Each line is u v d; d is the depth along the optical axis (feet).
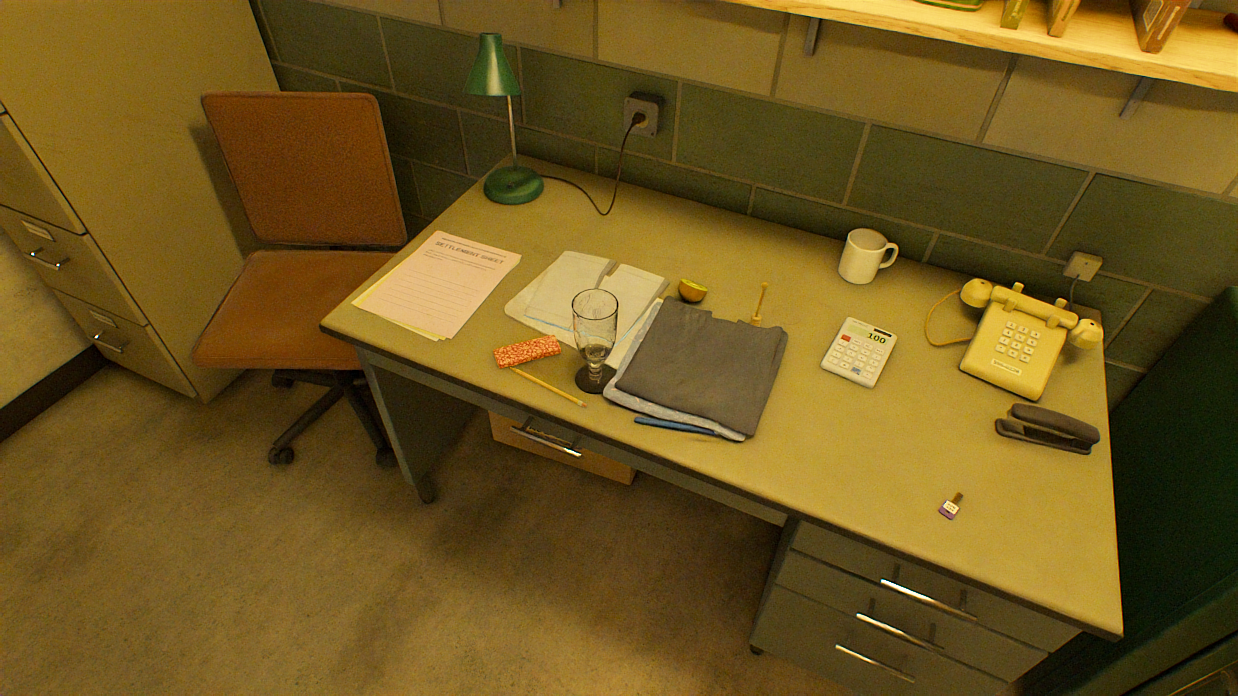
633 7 4.528
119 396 6.882
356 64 5.917
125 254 5.583
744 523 6.019
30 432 6.546
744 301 4.443
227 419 6.706
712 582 5.628
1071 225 4.257
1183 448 3.852
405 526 5.928
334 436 6.589
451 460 6.422
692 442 3.633
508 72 4.318
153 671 5.048
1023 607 3.243
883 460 3.578
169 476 6.233
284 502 6.069
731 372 3.917
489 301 4.390
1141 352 4.611
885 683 4.337
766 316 4.345
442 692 4.989
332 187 5.790
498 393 3.877
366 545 5.794
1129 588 3.906
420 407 5.389
